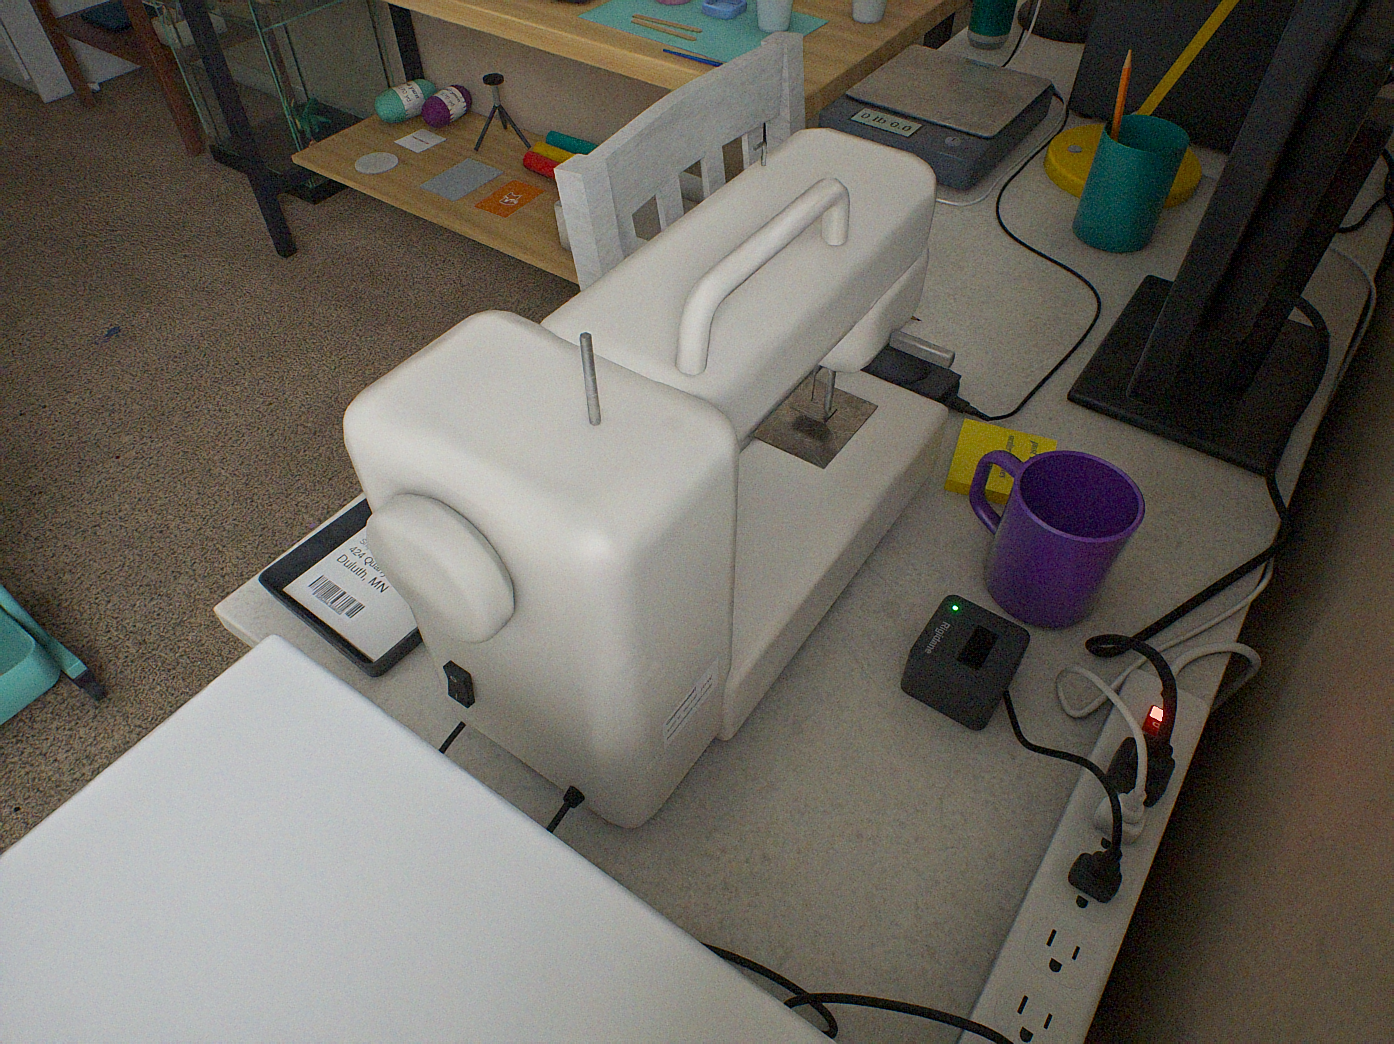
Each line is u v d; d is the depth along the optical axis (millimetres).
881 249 511
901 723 596
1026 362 839
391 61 2486
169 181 2539
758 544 598
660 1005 280
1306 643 663
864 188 515
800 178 523
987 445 750
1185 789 821
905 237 532
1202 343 838
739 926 512
